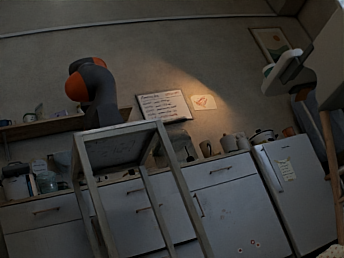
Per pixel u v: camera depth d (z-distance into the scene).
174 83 3.283
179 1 3.828
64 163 2.607
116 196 2.168
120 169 1.929
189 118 3.131
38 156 2.646
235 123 3.251
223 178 2.409
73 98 1.850
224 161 2.472
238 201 2.358
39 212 1.964
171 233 2.089
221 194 2.351
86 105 2.238
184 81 3.323
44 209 2.015
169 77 3.300
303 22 4.192
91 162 1.794
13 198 2.187
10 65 2.939
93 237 1.727
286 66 1.438
